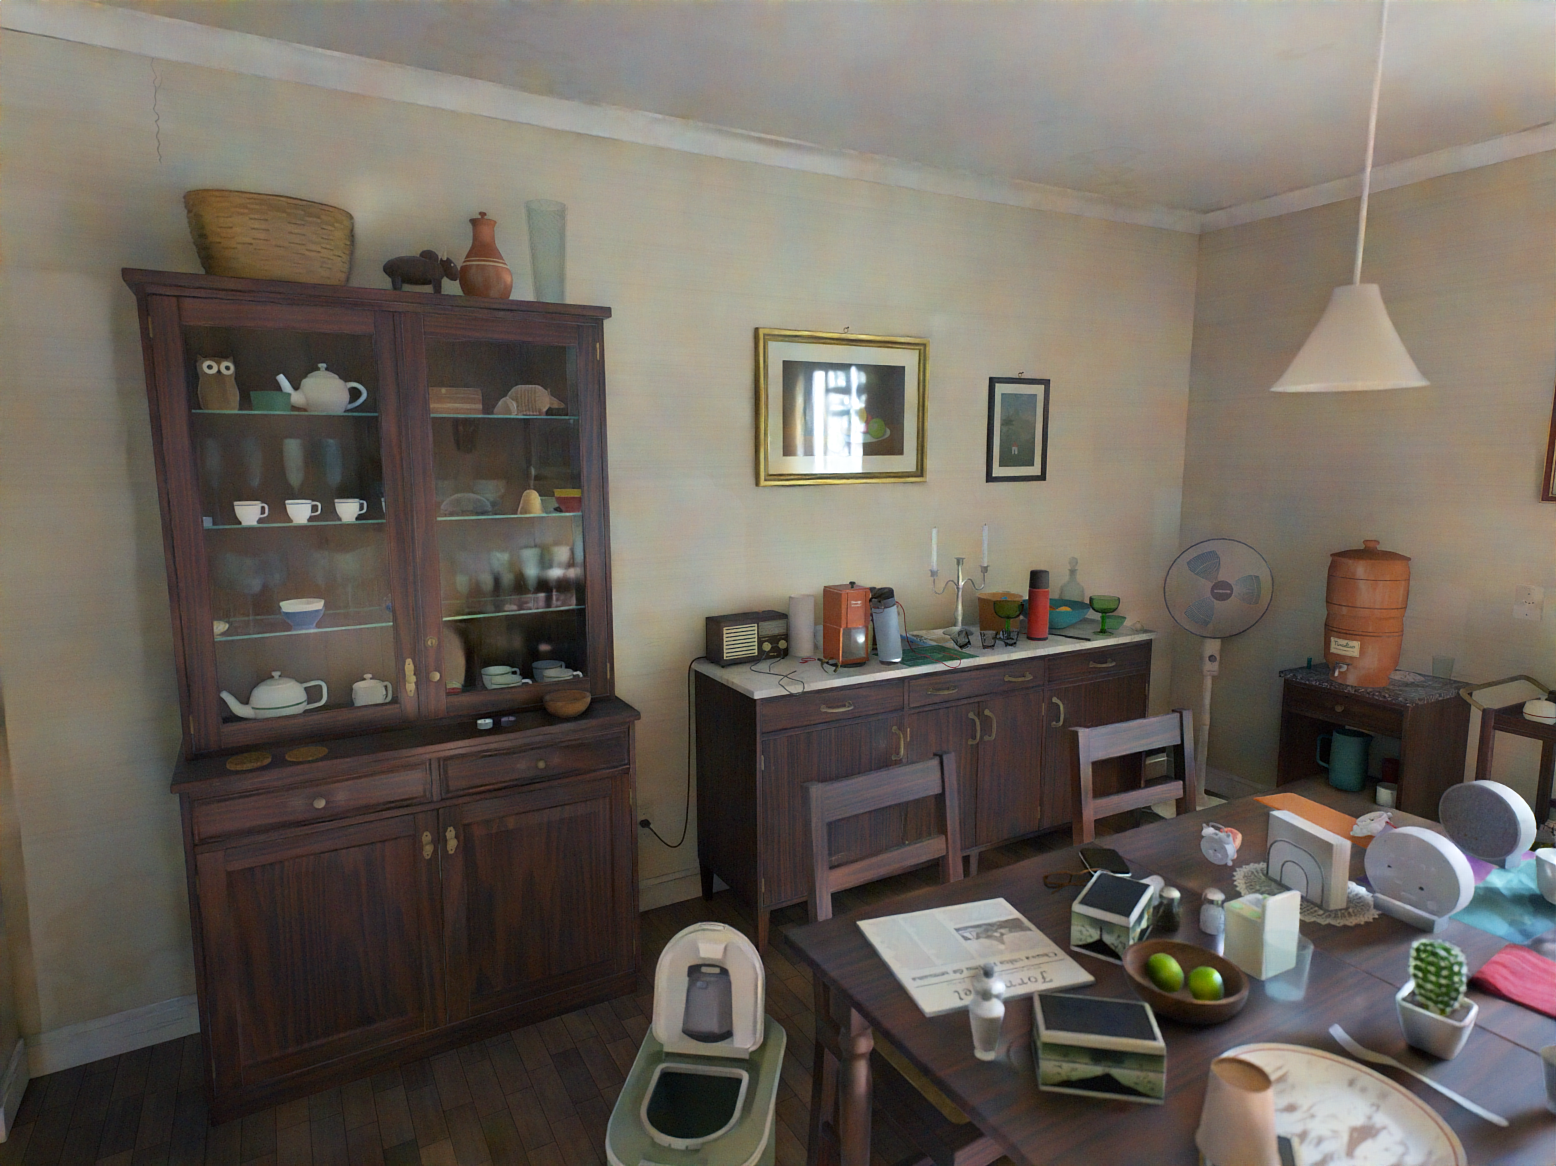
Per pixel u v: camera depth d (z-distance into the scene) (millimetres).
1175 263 4090
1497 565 3248
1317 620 3802
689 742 3136
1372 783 3564
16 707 2286
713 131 2912
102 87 2221
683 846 3243
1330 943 1555
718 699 2997
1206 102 2756
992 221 3565
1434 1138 1106
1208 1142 986
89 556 2317
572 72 2499
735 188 3030
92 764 2374
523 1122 2200
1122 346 3996
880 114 2816
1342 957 1513
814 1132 1910
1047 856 1876
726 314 3070
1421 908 1607
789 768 2851
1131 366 4038
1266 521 3959
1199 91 2670
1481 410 3255
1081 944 1520
